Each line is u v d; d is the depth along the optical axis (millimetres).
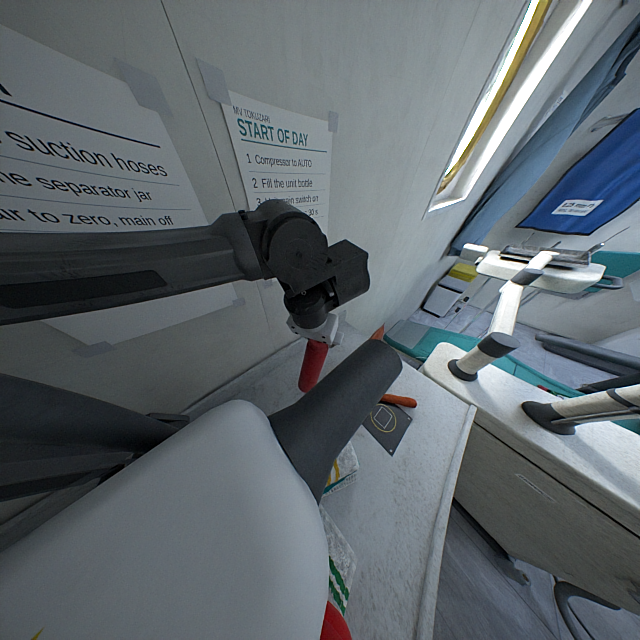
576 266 950
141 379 312
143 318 263
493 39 500
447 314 2227
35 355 229
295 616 81
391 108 376
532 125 1141
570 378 1636
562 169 1619
